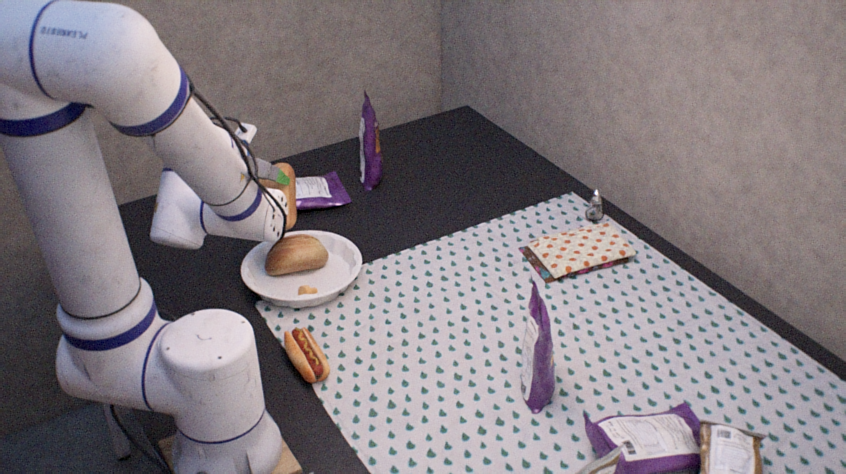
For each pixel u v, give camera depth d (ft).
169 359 5.070
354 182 8.486
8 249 8.829
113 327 5.038
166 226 5.799
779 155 6.535
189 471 5.439
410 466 5.670
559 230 7.754
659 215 7.856
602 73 7.954
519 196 8.218
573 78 8.327
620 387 6.194
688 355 6.439
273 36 9.163
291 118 9.708
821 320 6.648
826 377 6.225
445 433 5.889
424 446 5.802
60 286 4.904
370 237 7.741
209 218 5.774
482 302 6.982
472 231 7.773
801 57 6.128
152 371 5.178
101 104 4.134
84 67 3.945
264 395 6.217
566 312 6.860
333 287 6.927
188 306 7.032
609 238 7.454
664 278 7.173
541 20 8.485
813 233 6.477
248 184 5.348
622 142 7.995
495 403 6.099
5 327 9.197
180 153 4.718
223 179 5.110
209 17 8.742
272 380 6.336
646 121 7.646
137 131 4.368
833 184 6.207
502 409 6.052
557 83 8.558
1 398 9.552
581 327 6.714
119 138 8.861
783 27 6.182
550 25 8.390
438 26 10.087
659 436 5.570
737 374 6.270
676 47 7.097
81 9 4.004
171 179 5.844
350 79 9.845
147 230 7.910
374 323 6.808
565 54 8.325
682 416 5.825
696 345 6.523
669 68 7.230
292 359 6.351
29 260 8.989
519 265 7.359
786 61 6.243
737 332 6.627
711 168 7.155
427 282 7.204
